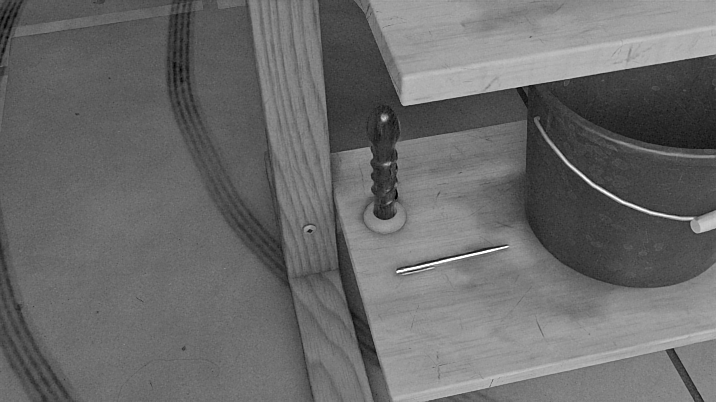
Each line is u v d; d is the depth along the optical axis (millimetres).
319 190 1015
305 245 1081
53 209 1293
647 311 880
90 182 1333
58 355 1103
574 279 913
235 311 1144
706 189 768
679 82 973
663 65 970
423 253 946
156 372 1080
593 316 878
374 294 907
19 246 1241
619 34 517
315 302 1095
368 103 1450
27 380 1076
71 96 1489
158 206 1291
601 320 874
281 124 928
